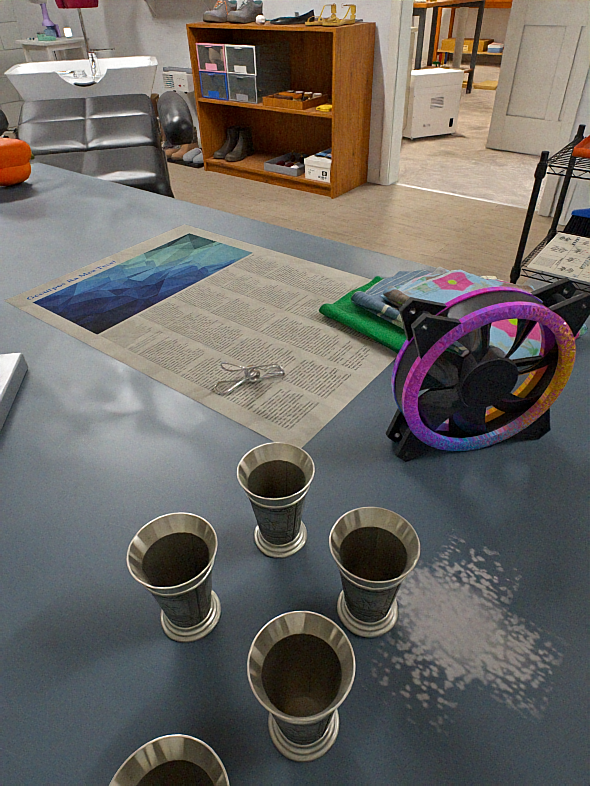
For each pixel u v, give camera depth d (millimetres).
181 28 3748
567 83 3495
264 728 249
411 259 2513
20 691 265
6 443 408
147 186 1563
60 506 357
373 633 280
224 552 325
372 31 2932
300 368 475
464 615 289
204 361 487
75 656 278
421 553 321
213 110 3599
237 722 251
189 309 564
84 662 275
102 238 727
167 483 371
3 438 412
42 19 4575
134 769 190
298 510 302
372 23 2906
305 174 3280
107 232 744
